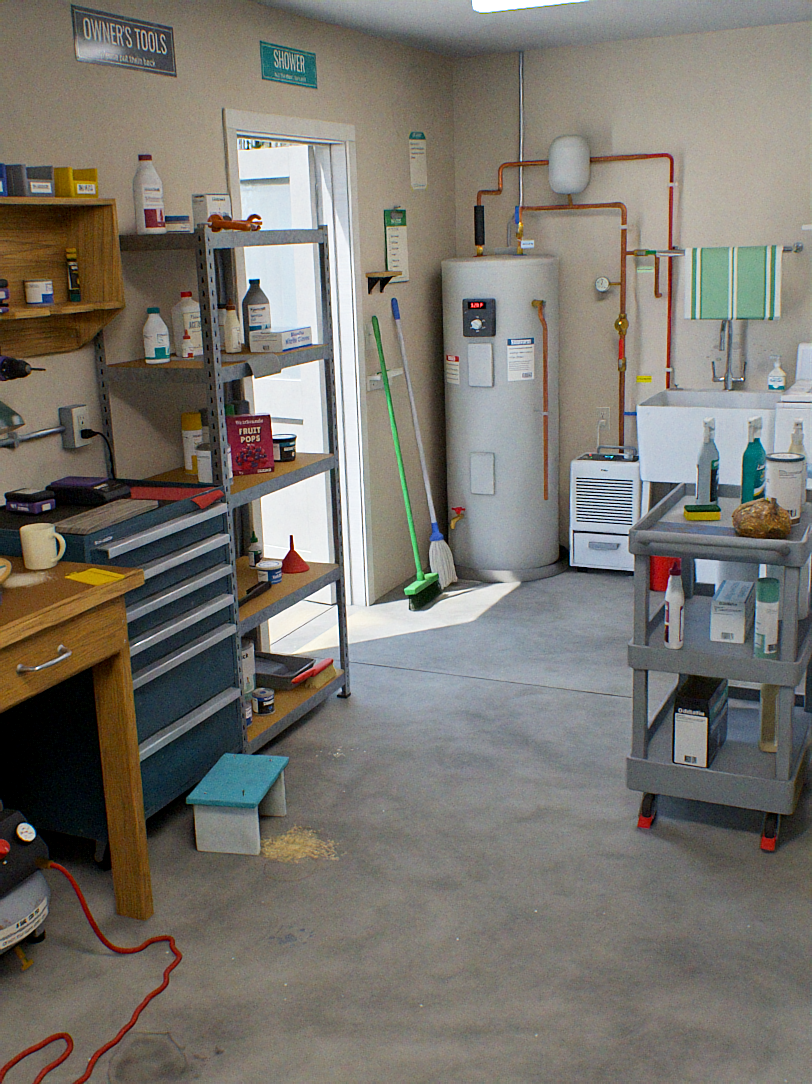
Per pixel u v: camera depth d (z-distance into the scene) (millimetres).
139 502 3343
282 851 3400
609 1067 2498
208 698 3579
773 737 3499
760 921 2991
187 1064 2552
